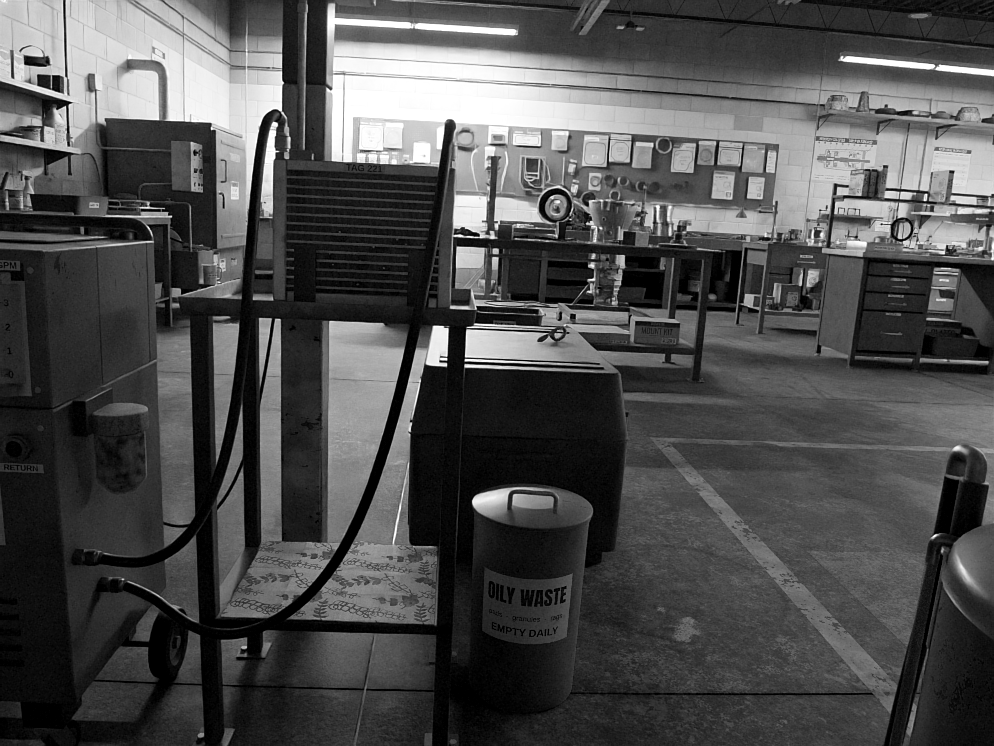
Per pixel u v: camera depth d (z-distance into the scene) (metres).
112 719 1.418
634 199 10.173
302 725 1.441
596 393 2.051
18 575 1.176
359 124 9.776
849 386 5.094
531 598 1.460
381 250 1.399
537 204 9.281
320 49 1.643
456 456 1.283
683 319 8.406
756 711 1.556
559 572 1.464
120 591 1.308
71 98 5.206
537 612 1.468
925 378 5.558
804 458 3.376
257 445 1.574
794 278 9.392
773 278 9.411
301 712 1.479
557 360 2.172
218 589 1.332
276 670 1.612
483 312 4.915
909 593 2.113
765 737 1.474
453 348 1.246
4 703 1.438
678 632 1.856
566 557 1.465
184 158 5.970
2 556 1.169
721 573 2.192
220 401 3.818
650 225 10.256
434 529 2.086
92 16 5.925
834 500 2.850
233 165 6.749
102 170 6.265
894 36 9.033
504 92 9.818
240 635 1.272
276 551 1.593
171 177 6.264
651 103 9.937
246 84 9.041
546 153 9.967
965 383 5.444
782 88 9.981
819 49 9.903
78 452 1.214
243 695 1.520
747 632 1.870
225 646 1.688
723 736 1.472
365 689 1.572
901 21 9.881
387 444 1.227
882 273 5.652
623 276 10.374
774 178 10.179
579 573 1.511
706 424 3.885
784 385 5.008
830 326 6.125
